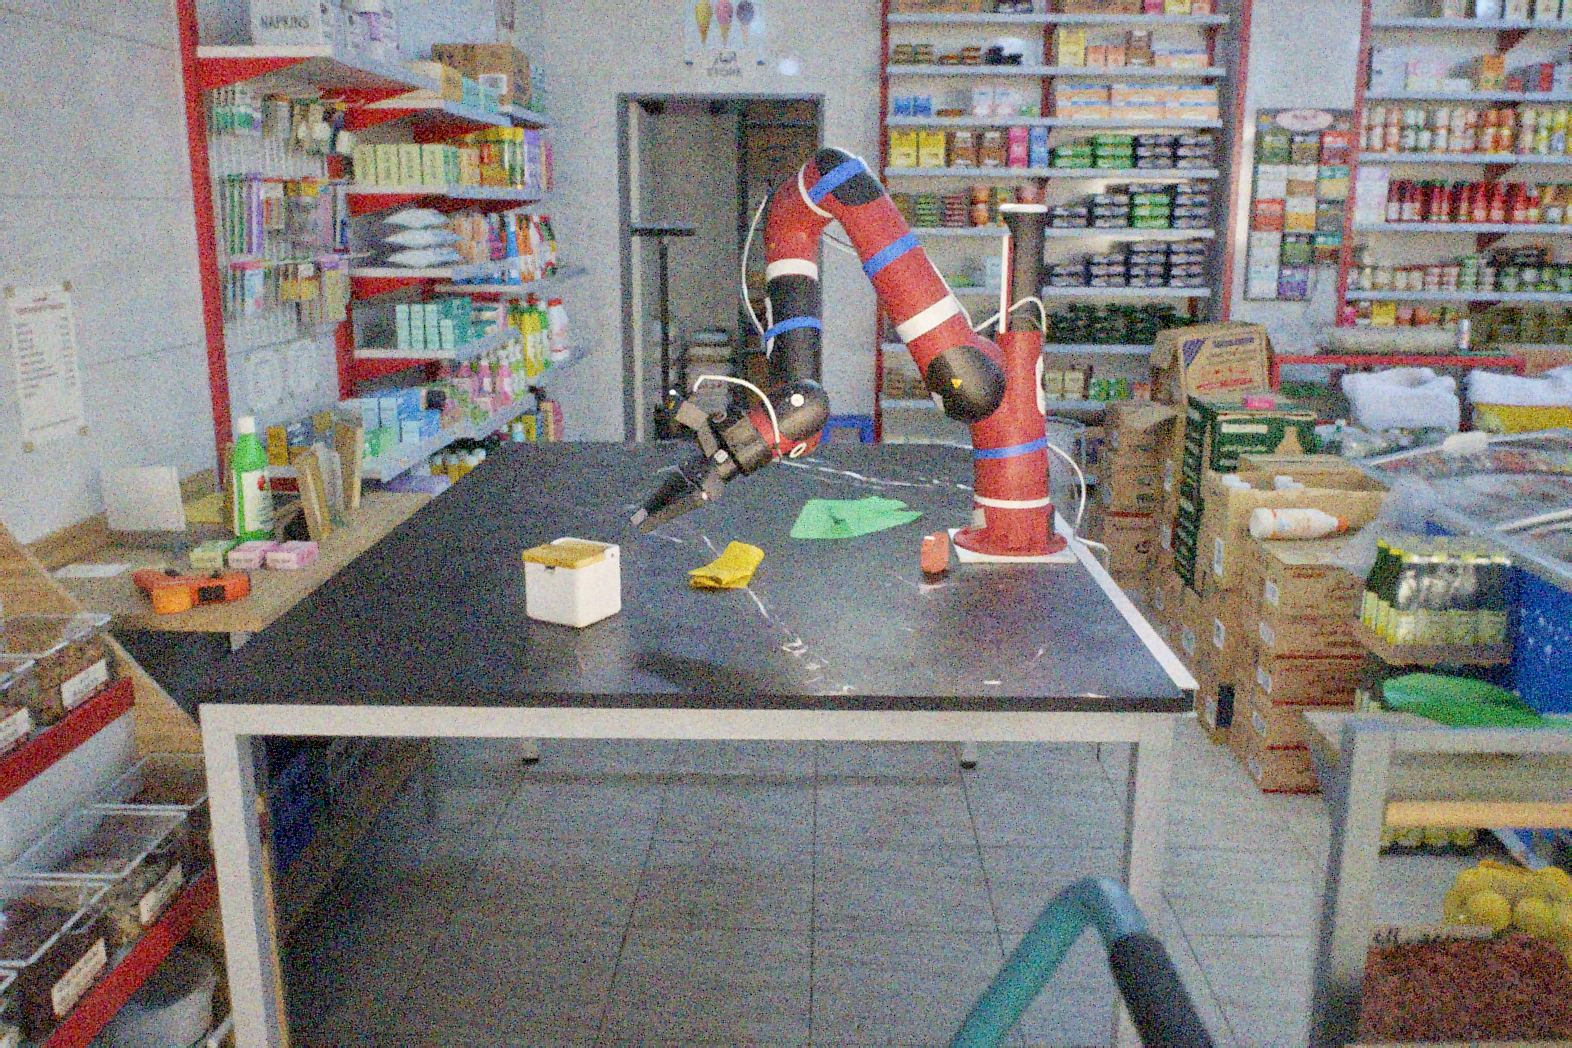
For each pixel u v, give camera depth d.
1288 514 3.624
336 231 3.863
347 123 3.972
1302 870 3.135
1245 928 2.879
